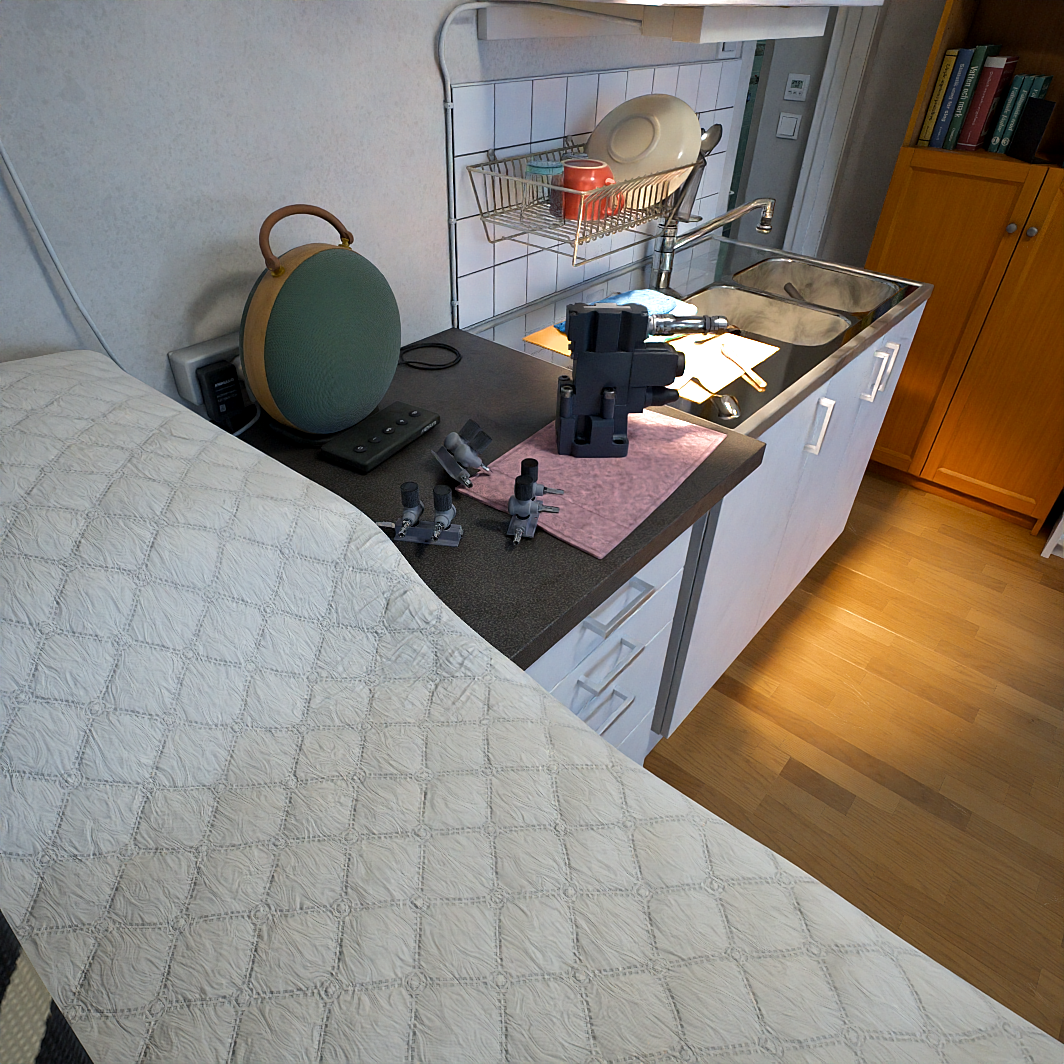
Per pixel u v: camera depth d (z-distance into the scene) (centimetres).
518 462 100.1
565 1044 38.2
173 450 62.4
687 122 133.3
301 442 101.8
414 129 114.5
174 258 94.4
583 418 100.3
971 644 204.6
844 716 183.0
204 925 42.7
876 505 258.7
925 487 265.9
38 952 41.5
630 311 91.7
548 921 43.3
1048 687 192.7
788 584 186.7
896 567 231.1
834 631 207.1
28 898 43.6
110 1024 38.5
